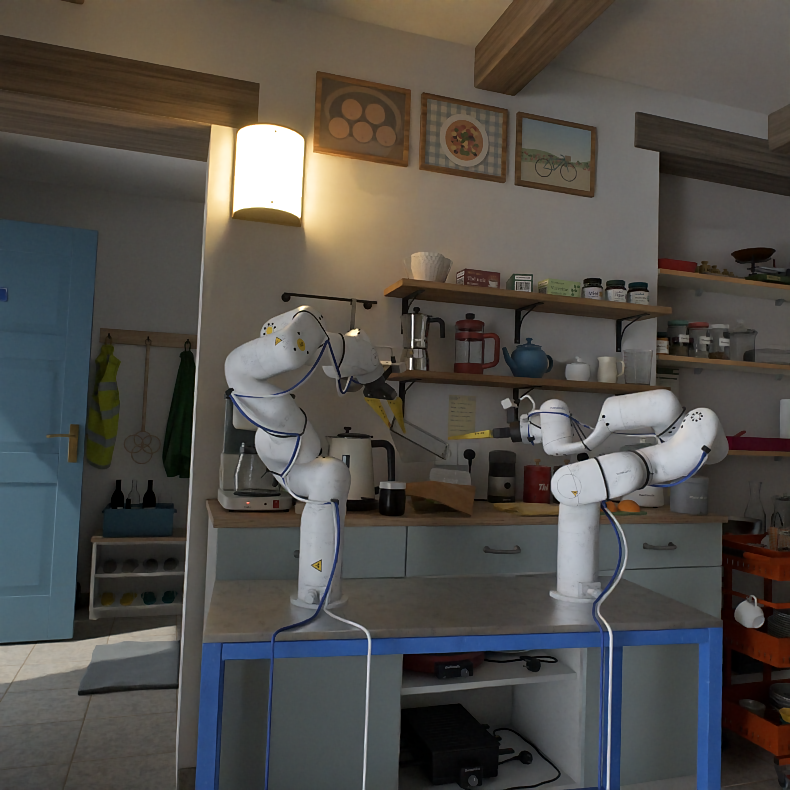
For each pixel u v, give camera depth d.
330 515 1.433
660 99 2.740
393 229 2.359
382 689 1.815
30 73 2.019
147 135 2.273
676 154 2.744
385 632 1.281
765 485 3.055
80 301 3.487
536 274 2.528
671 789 2.146
